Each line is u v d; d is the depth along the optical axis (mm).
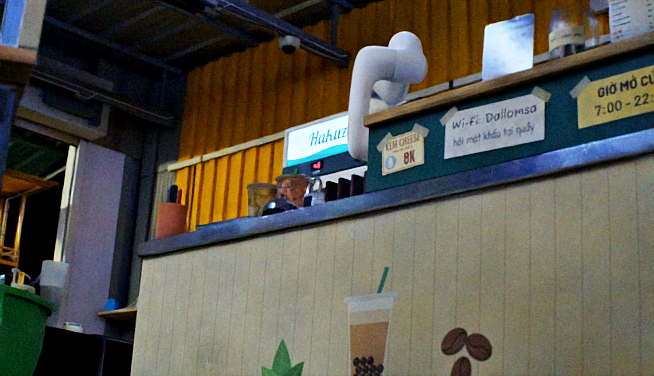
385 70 2411
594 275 1523
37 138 7263
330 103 5540
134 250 6589
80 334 3495
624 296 1473
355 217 1955
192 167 6389
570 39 1704
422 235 1814
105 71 6761
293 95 5833
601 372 1466
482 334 1654
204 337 2201
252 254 2156
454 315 1709
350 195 2168
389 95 2573
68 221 6349
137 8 6004
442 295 1741
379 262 1876
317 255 2006
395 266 1843
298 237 2062
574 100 1629
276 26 5202
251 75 6184
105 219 6532
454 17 5039
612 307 1483
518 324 1605
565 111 1637
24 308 2472
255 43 6187
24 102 6055
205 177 6257
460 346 1681
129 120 6814
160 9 5946
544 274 1594
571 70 1647
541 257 1608
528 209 1654
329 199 2225
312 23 5958
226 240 2232
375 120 1952
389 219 1887
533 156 1661
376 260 1883
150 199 6637
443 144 1823
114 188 6626
